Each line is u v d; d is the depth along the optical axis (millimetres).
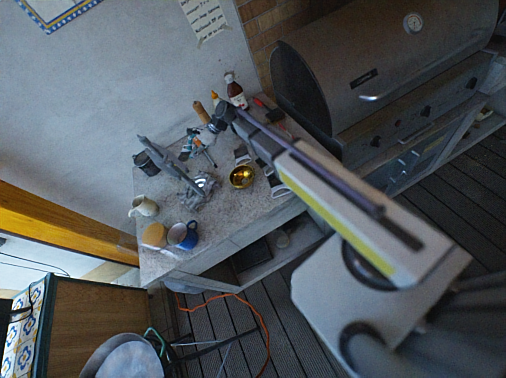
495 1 680
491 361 189
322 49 647
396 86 641
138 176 1069
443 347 278
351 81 664
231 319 1384
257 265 1366
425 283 397
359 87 678
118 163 1078
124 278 1810
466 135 1440
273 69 925
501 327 213
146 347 706
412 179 1393
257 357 1223
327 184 405
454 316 320
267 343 1215
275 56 830
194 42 848
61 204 1088
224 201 809
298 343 1201
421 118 848
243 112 574
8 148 798
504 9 736
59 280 1039
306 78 684
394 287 408
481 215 1259
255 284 1458
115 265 1686
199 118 1107
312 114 796
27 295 969
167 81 909
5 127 747
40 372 752
